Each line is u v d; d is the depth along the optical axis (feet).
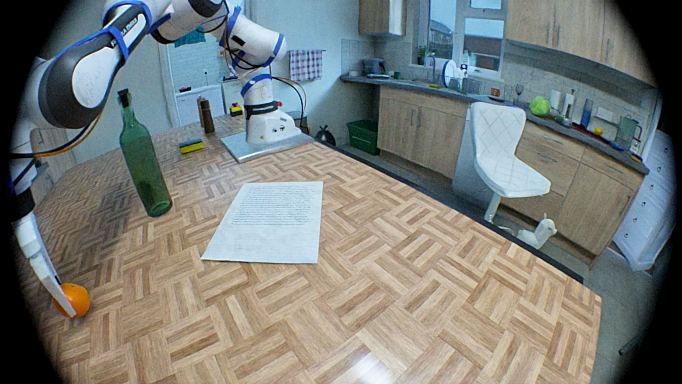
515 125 3.817
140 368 0.616
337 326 0.921
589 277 3.600
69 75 0.390
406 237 1.403
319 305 1.011
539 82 4.871
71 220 1.394
